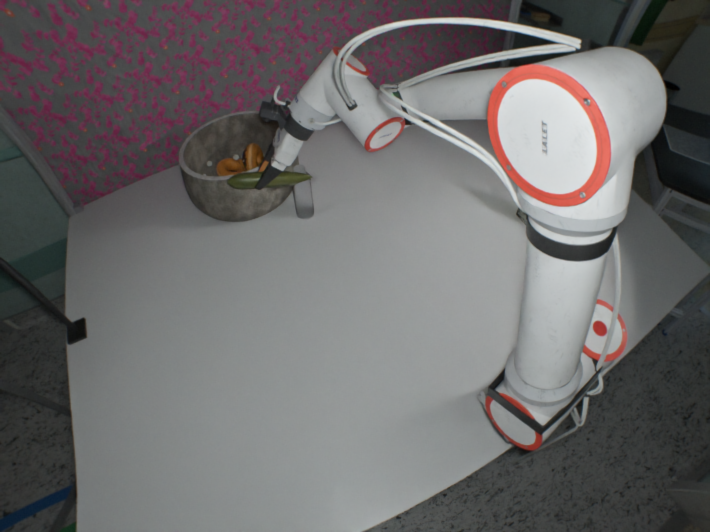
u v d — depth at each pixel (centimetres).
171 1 79.7
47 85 78.4
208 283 91.2
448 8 118.4
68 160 95.2
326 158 119.4
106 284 90.3
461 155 121.5
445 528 115.8
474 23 31.5
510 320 85.9
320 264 95.0
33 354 149.8
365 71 63.1
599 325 55.7
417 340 83.1
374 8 108.5
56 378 143.5
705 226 116.3
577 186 27.0
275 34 101.9
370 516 61.1
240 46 99.7
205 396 74.4
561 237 32.9
